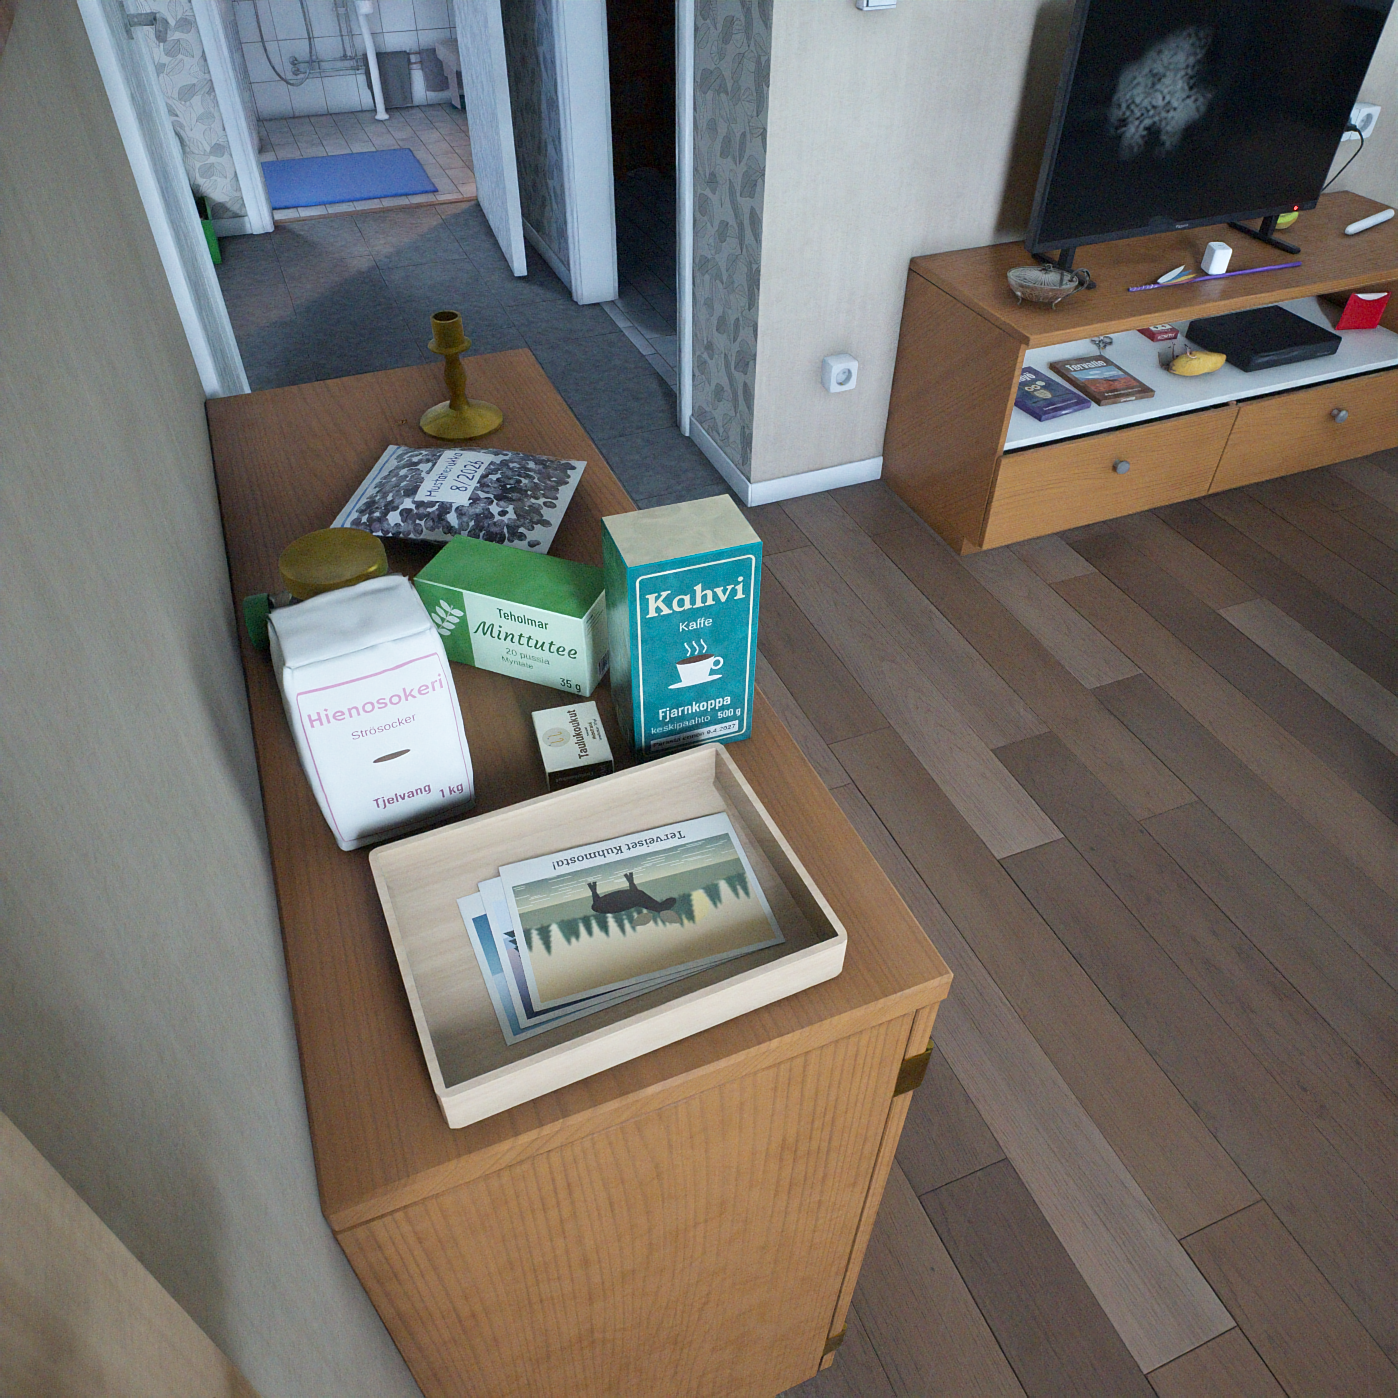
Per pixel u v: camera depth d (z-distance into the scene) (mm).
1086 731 1904
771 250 2071
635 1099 552
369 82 4863
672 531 641
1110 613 2159
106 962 285
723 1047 571
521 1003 583
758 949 609
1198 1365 1165
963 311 2074
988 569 2271
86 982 265
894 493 2495
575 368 2977
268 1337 348
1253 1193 1303
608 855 660
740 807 677
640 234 3767
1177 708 1950
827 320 2219
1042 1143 1348
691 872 650
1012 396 2010
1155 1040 1455
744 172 2048
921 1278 1230
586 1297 702
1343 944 1571
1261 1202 1295
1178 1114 1377
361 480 999
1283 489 2515
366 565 692
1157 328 2455
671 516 654
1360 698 1972
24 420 354
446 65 4758
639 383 2911
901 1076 667
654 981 594
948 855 1693
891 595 2201
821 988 598
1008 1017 1480
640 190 4127
